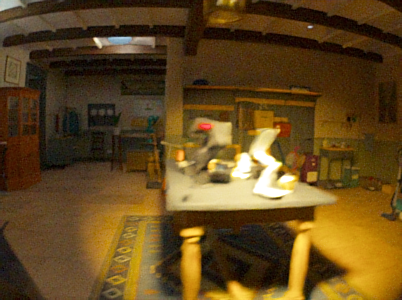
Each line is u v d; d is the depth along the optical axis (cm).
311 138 542.1
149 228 313.5
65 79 820.5
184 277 143.5
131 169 684.9
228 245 271.1
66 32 436.8
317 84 533.2
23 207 358.6
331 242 269.4
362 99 548.6
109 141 876.7
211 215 142.2
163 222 335.2
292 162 542.9
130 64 703.6
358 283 183.4
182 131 512.9
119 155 689.2
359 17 342.6
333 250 249.7
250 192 154.2
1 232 139.8
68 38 442.7
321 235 290.5
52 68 686.9
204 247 266.2
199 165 162.9
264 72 518.9
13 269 117.2
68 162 747.1
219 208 131.8
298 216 147.8
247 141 528.2
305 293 180.1
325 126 544.8
